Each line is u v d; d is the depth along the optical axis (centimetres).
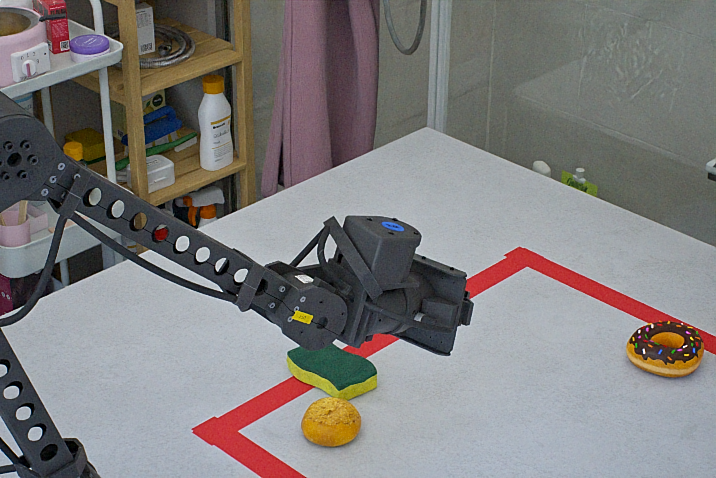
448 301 150.1
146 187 283.5
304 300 136.9
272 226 221.8
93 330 196.5
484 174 237.4
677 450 175.1
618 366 190.3
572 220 224.2
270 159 277.0
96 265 328.8
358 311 142.2
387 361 190.8
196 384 185.9
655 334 191.3
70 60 257.5
